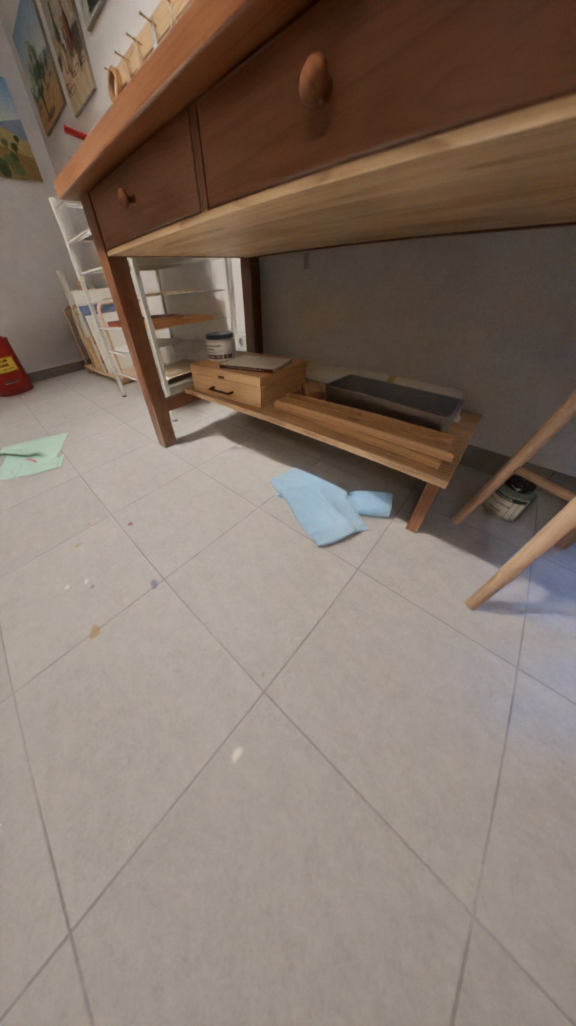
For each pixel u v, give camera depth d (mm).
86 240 1124
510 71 164
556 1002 200
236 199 356
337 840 289
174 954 233
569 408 399
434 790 315
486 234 579
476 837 281
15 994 216
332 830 295
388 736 363
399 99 205
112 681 436
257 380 768
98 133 405
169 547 670
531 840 275
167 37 262
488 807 299
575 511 335
